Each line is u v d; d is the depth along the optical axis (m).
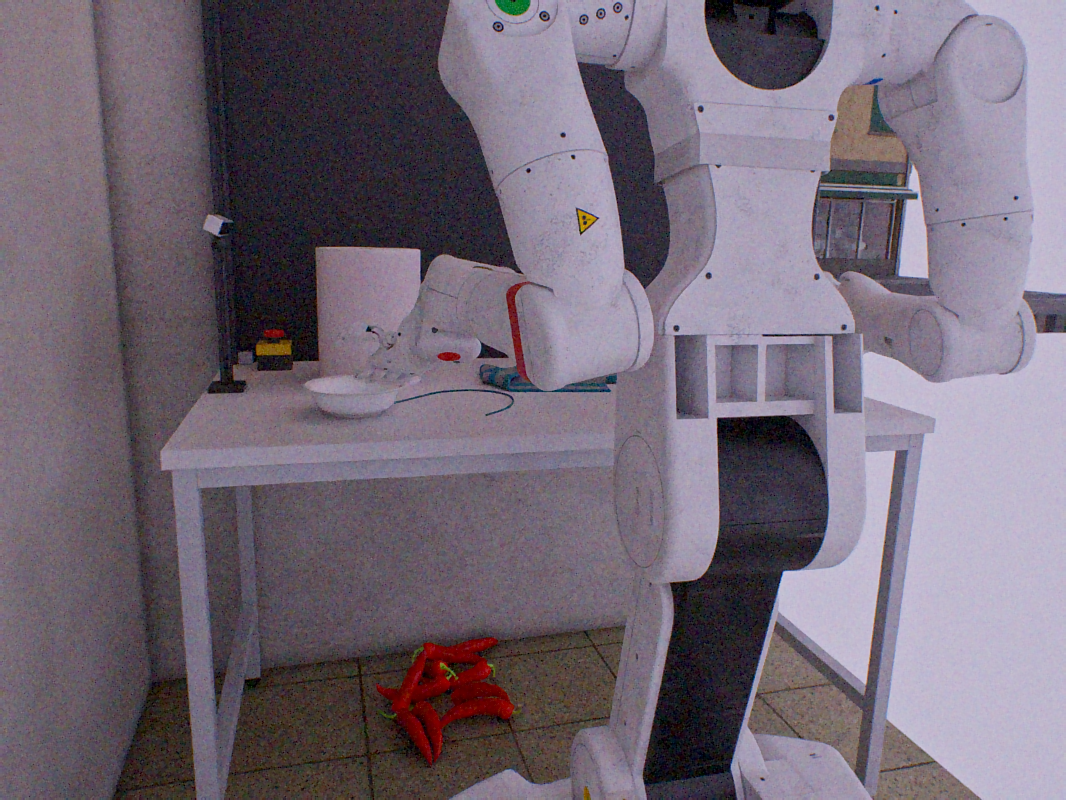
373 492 1.874
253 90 1.595
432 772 1.544
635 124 1.808
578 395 1.435
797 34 0.710
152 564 1.771
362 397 1.188
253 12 1.566
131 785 1.489
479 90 0.611
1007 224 0.735
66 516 1.244
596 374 0.629
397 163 1.695
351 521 1.875
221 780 1.198
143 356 1.675
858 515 0.716
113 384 1.569
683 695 0.823
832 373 0.708
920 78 0.761
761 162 0.690
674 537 0.677
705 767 0.885
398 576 1.936
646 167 1.836
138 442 1.709
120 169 1.590
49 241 1.210
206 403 1.299
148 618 1.794
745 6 0.707
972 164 0.736
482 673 1.831
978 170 0.735
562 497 2.012
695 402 0.703
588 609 2.102
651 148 1.829
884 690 1.429
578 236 0.587
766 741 1.066
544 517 2.010
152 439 1.715
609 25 0.661
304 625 1.897
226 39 1.564
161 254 1.643
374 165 1.684
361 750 1.605
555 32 0.615
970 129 0.732
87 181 1.434
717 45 0.680
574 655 1.986
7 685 0.987
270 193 1.644
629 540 0.771
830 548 0.725
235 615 1.847
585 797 0.934
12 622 1.010
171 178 1.619
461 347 0.934
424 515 1.921
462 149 1.723
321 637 1.915
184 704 1.745
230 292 1.637
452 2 0.611
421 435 1.128
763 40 0.690
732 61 0.685
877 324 0.947
